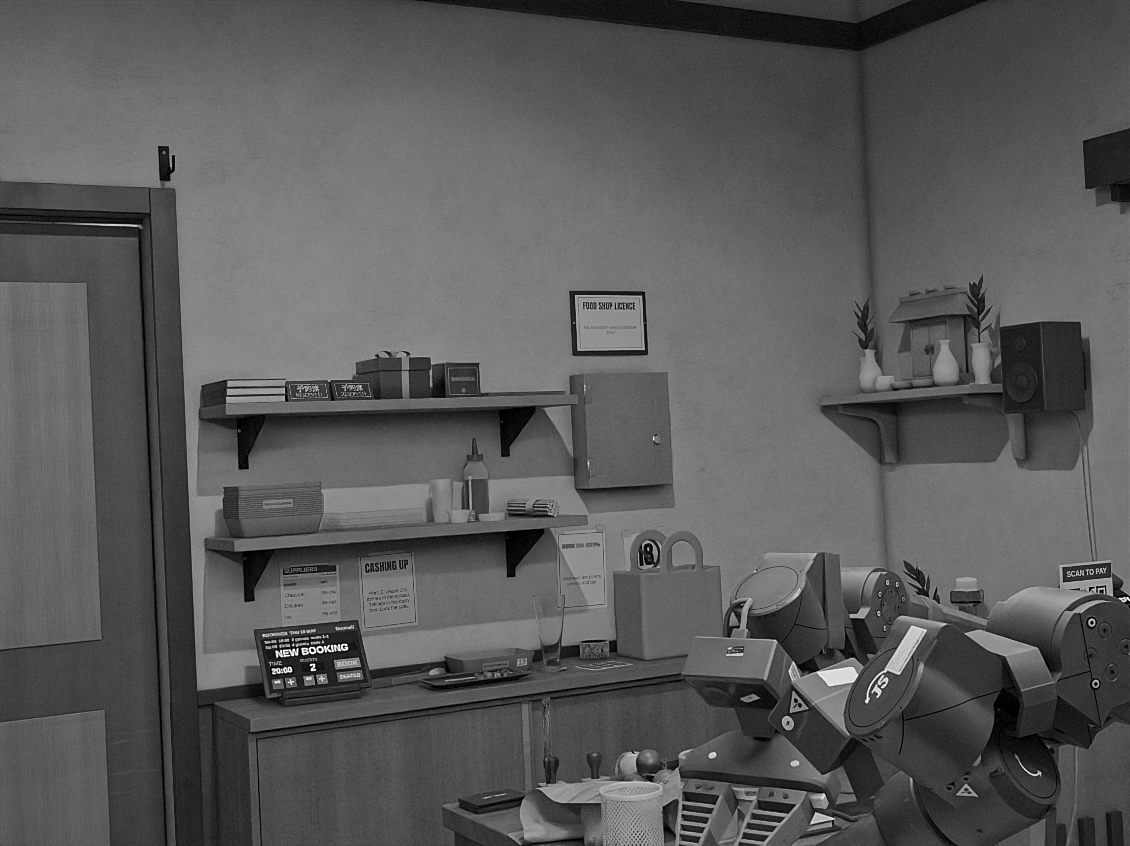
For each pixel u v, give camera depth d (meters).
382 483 3.657
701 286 4.144
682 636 3.801
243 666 3.470
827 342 4.354
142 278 3.480
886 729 0.747
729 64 4.222
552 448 3.893
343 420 3.615
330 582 3.580
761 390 4.230
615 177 4.021
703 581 3.841
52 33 3.318
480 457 3.690
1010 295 3.960
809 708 0.831
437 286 3.751
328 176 3.621
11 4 3.278
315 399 3.376
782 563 1.089
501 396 3.581
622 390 3.912
